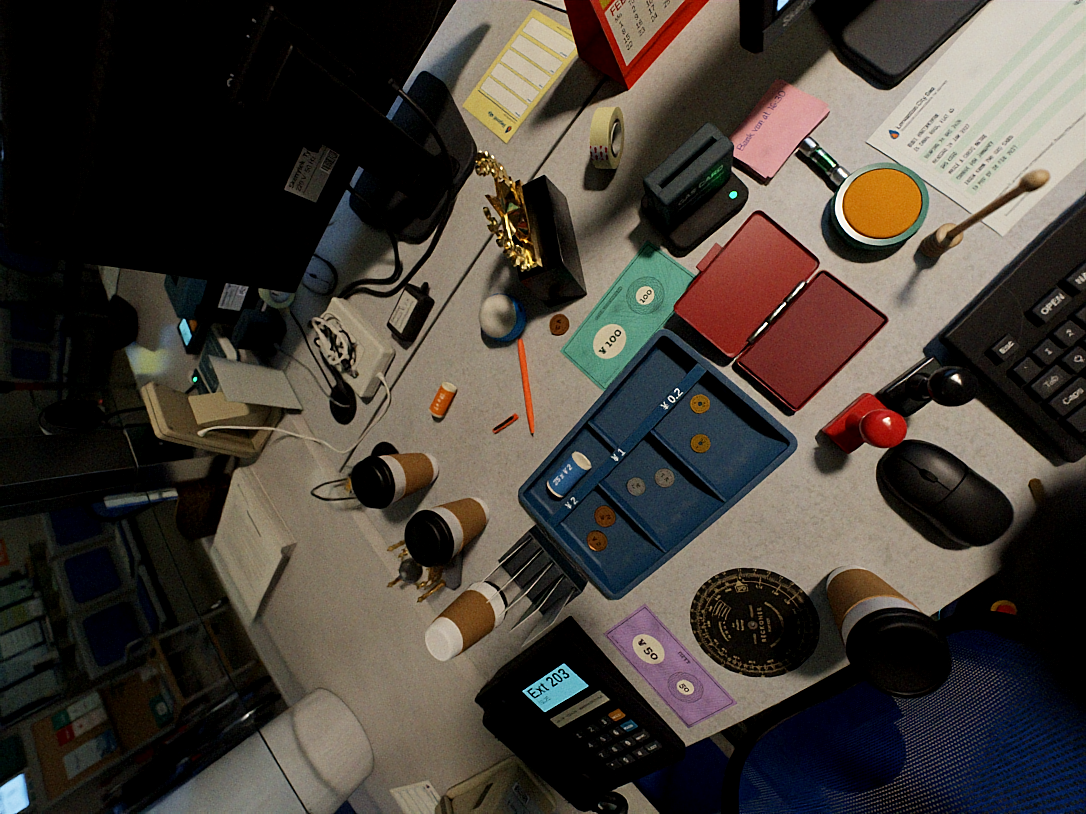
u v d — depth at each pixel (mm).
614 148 345
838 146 277
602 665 389
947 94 237
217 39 222
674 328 351
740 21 211
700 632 359
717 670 355
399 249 495
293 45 242
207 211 311
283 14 231
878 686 208
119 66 197
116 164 230
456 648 372
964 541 242
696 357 321
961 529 238
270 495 658
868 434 238
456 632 379
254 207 336
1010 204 228
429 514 375
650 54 325
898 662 205
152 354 908
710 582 352
